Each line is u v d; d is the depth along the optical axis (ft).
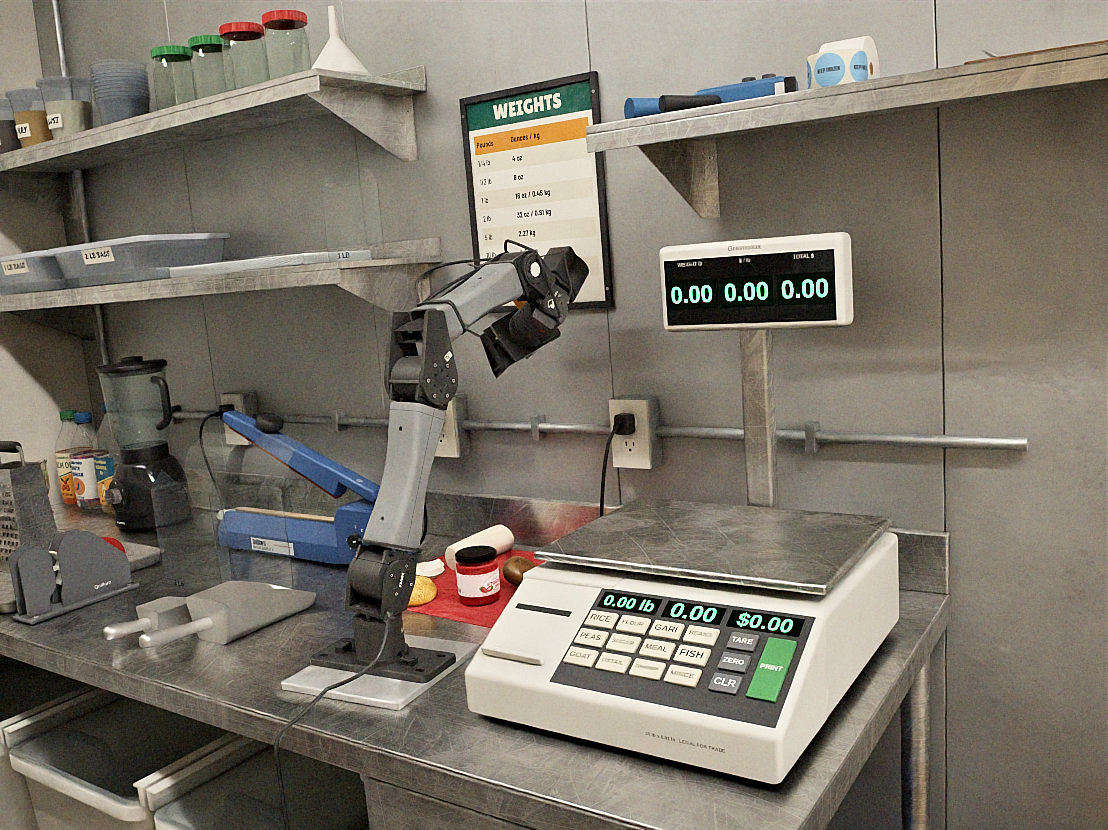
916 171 4.303
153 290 6.110
